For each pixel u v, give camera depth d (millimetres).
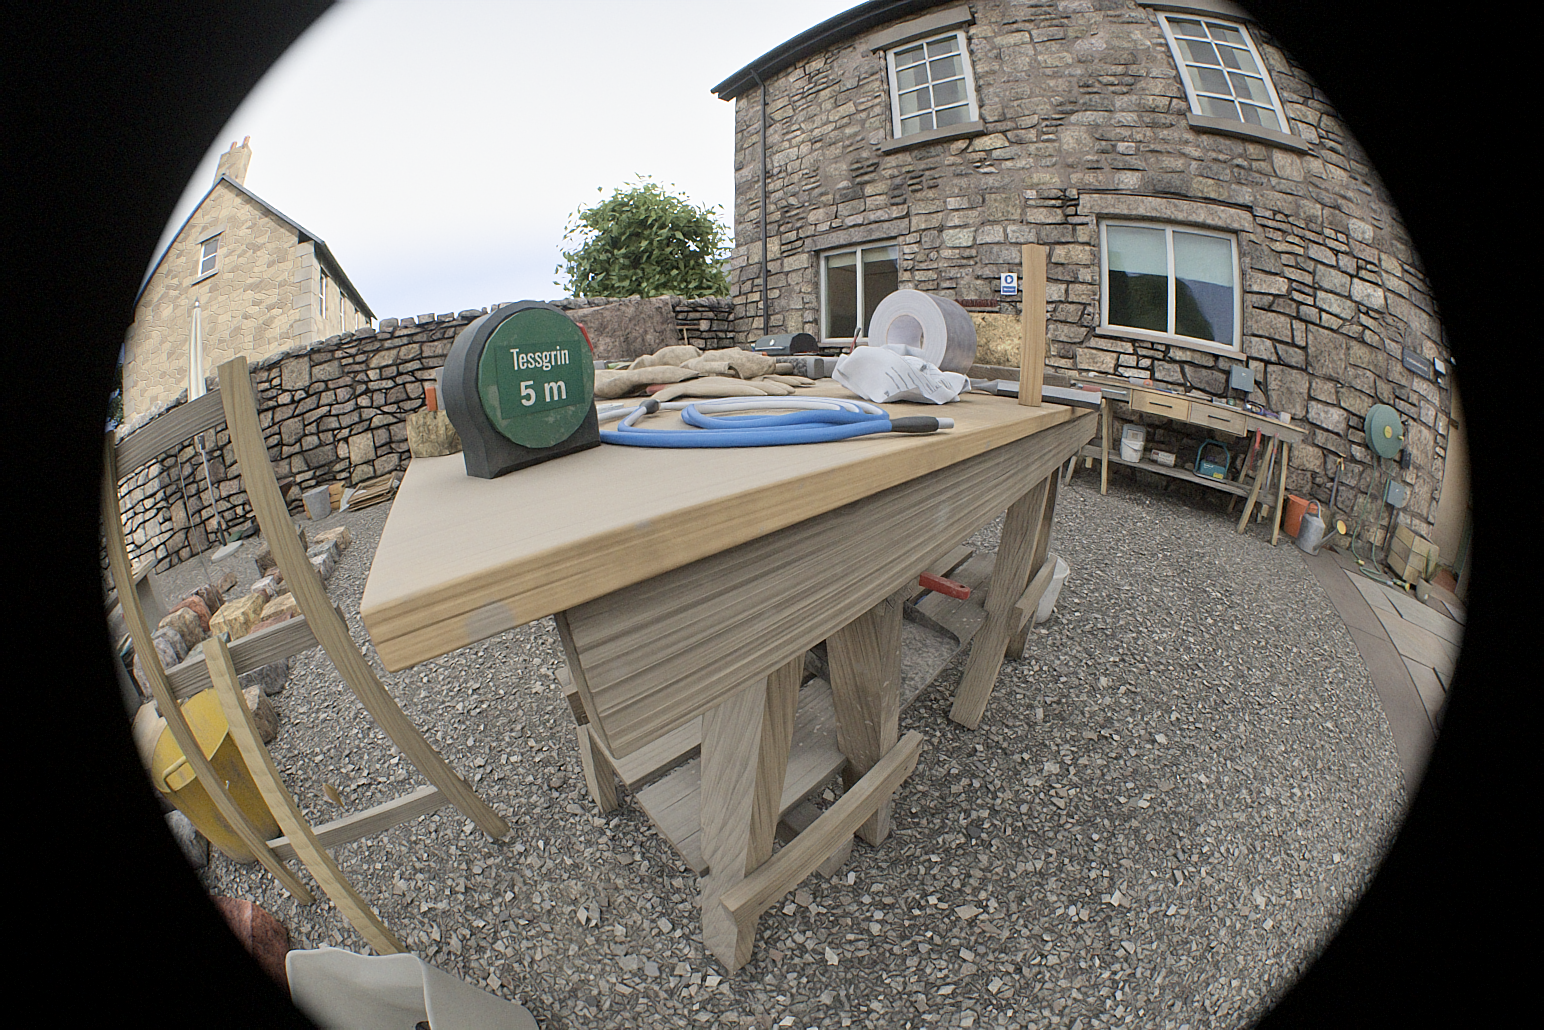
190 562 1336
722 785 327
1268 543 1674
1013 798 690
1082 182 2380
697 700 151
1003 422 286
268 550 1387
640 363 602
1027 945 397
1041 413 369
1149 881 419
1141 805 577
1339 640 736
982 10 1972
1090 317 2816
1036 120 2365
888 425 206
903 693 638
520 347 149
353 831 366
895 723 464
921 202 3521
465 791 526
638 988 369
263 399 2027
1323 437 1485
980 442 256
